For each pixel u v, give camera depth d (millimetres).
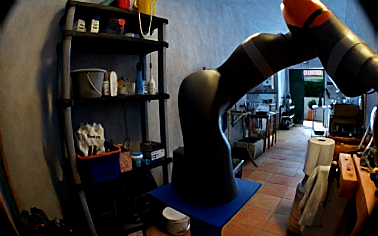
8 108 909
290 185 2050
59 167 1263
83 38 1040
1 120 860
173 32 2121
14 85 935
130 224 1213
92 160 1028
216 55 2795
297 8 336
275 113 3779
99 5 1034
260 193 1988
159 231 1427
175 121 2243
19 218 805
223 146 592
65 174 1302
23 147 1018
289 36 462
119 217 1294
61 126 1189
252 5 2907
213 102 545
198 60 2488
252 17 3495
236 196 620
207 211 542
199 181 587
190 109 552
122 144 1604
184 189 615
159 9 1929
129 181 1454
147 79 1909
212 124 557
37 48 1050
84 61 1393
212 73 576
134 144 1833
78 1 907
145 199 1481
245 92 583
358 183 456
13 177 922
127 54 1704
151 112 1974
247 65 487
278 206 1651
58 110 1174
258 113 3526
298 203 1139
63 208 1253
